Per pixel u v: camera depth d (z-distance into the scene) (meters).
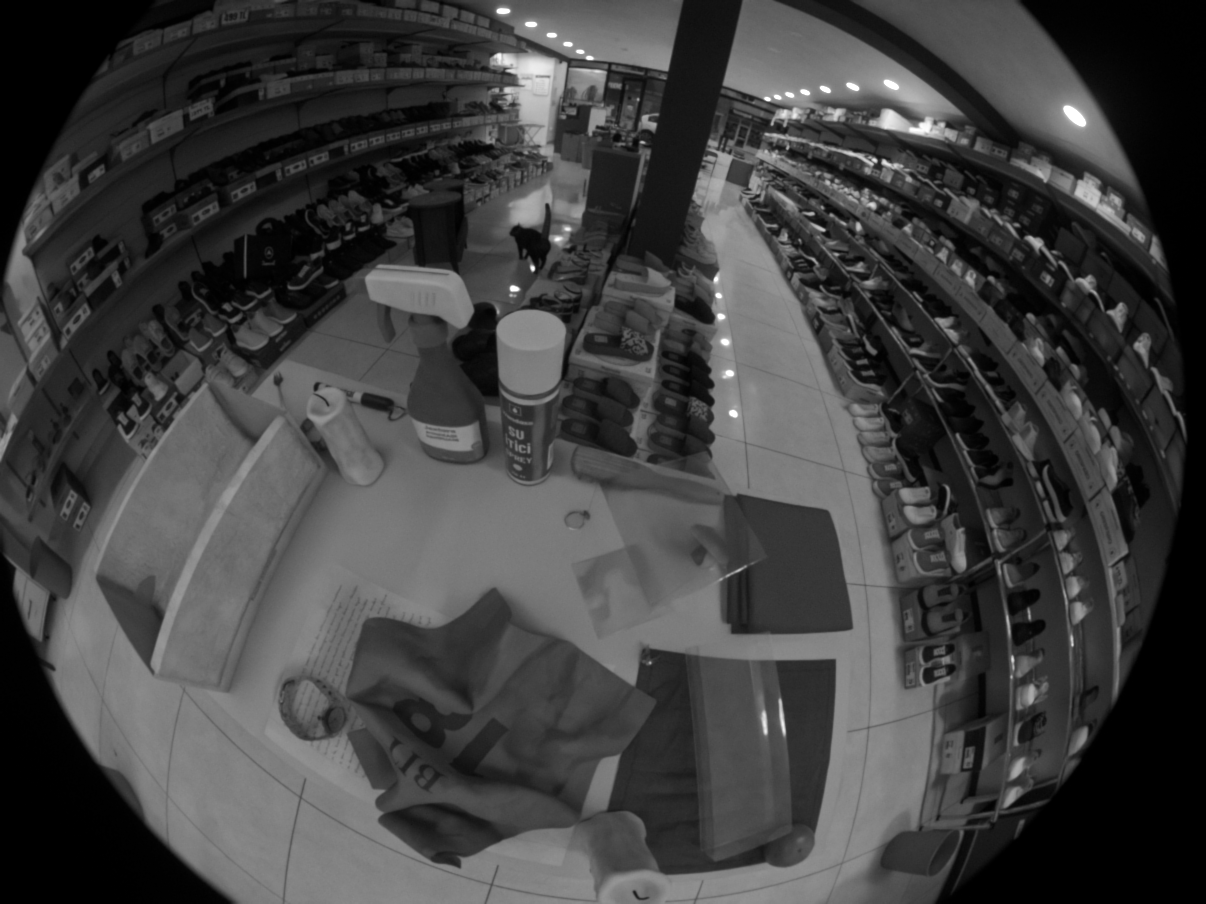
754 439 1.516
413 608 0.275
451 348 1.140
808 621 0.291
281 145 1.449
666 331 1.768
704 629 0.298
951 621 0.745
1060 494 0.495
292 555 0.275
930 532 1.029
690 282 1.900
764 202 5.454
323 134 1.620
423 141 3.261
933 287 1.719
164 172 0.713
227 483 0.296
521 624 0.285
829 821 0.141
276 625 0.224
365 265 1.947
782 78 3.201
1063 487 0.484
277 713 0.167
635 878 0.083
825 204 3.295
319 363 1.459
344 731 0.182
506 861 0.130
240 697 0.159
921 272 1.850
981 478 0.964
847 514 1.298
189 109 0.480
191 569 0.147
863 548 1.188
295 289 1.490
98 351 0.651
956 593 0.802
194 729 0.328
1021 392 0.928
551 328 0.257
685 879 0.119
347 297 1.851
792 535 0.363
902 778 0.484
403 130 2.242
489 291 2.019
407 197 2.592
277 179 1.352
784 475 1.401
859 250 2.767
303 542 0.287
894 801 0.419
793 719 0.232
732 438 1.501
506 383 0.270
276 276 1.486
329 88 1.305
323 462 0.333
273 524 0.252
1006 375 1.049
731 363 1.871
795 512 0.388
